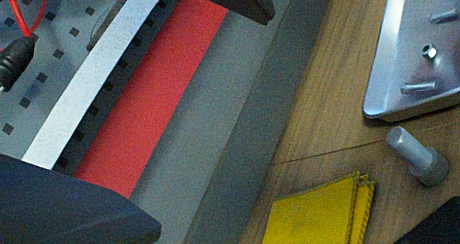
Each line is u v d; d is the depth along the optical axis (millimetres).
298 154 558
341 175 455
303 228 441
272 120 631
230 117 630
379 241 353
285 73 666
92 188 66
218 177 563
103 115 496
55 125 359
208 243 534
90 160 510
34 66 464
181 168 571
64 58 485
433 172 324
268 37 705
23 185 55
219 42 650
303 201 469
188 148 583
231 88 643
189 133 589
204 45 635
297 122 611
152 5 436
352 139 475
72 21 500
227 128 623
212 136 607
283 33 684
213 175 576
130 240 57
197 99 608
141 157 545
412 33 459
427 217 316
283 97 653
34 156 343
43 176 61
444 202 315
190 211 563
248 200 579
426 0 468
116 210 63
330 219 412
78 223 54
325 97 582
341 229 389
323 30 716
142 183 538
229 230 554
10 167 58
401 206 354
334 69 605
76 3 507
